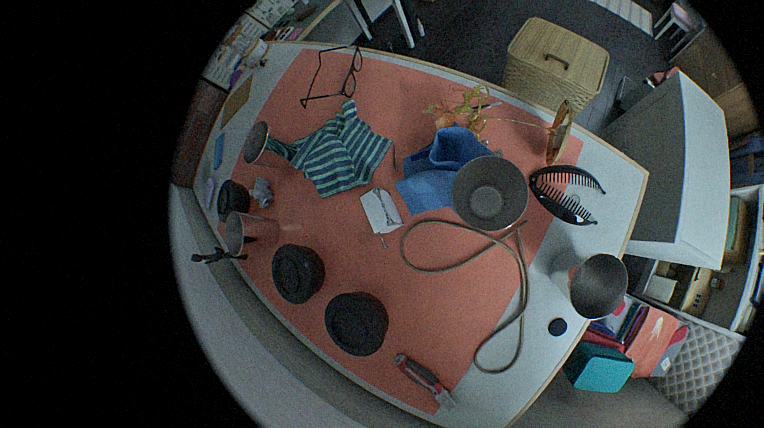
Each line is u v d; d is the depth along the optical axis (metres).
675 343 0.646
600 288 0.246
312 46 0.368
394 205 0.314
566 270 0.234
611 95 1.238
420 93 0.336
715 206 0.410
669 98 0.521
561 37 0.653
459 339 0.300
